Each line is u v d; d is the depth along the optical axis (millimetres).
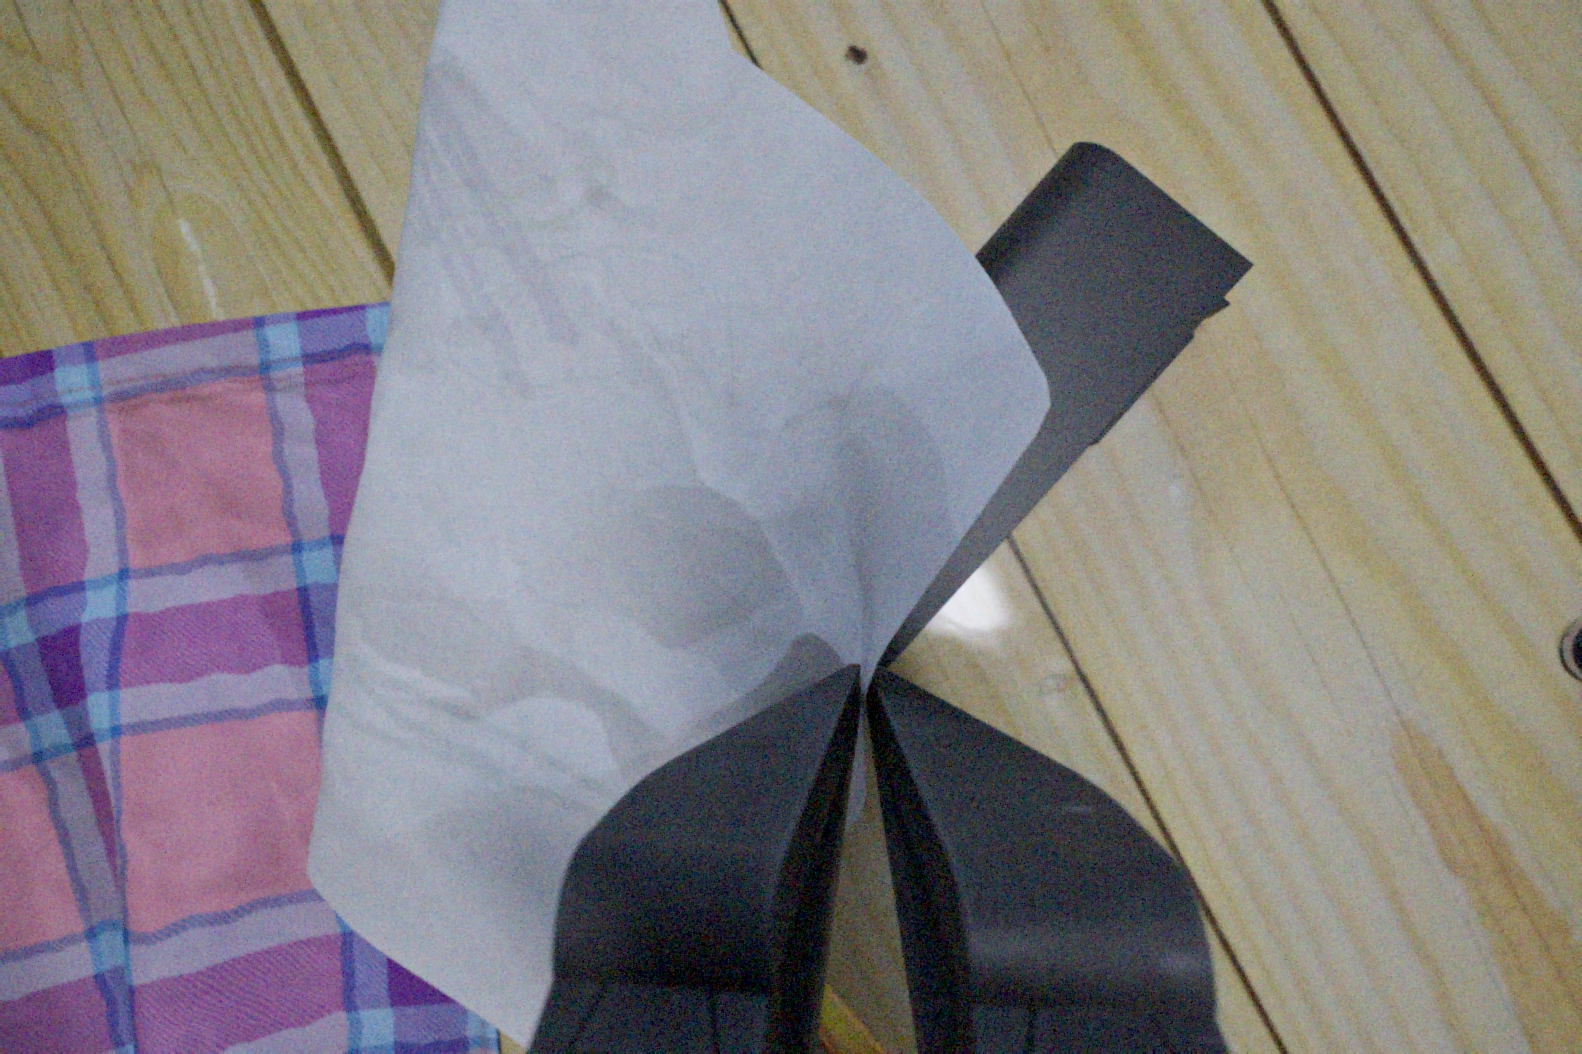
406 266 188
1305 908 190
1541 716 185
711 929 67
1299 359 192
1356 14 191
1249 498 193
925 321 127
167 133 226
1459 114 189
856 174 146
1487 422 187
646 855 71
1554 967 185
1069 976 63
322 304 220
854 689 131
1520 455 186
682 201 169
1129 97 197
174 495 222
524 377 179
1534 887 185
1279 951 191
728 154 165
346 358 217
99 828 223
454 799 185
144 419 224
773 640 168
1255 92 194
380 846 187
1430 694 188
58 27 230
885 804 120
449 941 193
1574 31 186
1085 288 178
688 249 170
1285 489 192
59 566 224
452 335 181
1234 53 194
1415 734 188
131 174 227
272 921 212
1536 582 186
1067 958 63
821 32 206
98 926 223
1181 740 194
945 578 180
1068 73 199
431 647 181
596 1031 64
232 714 216
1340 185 191
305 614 217
